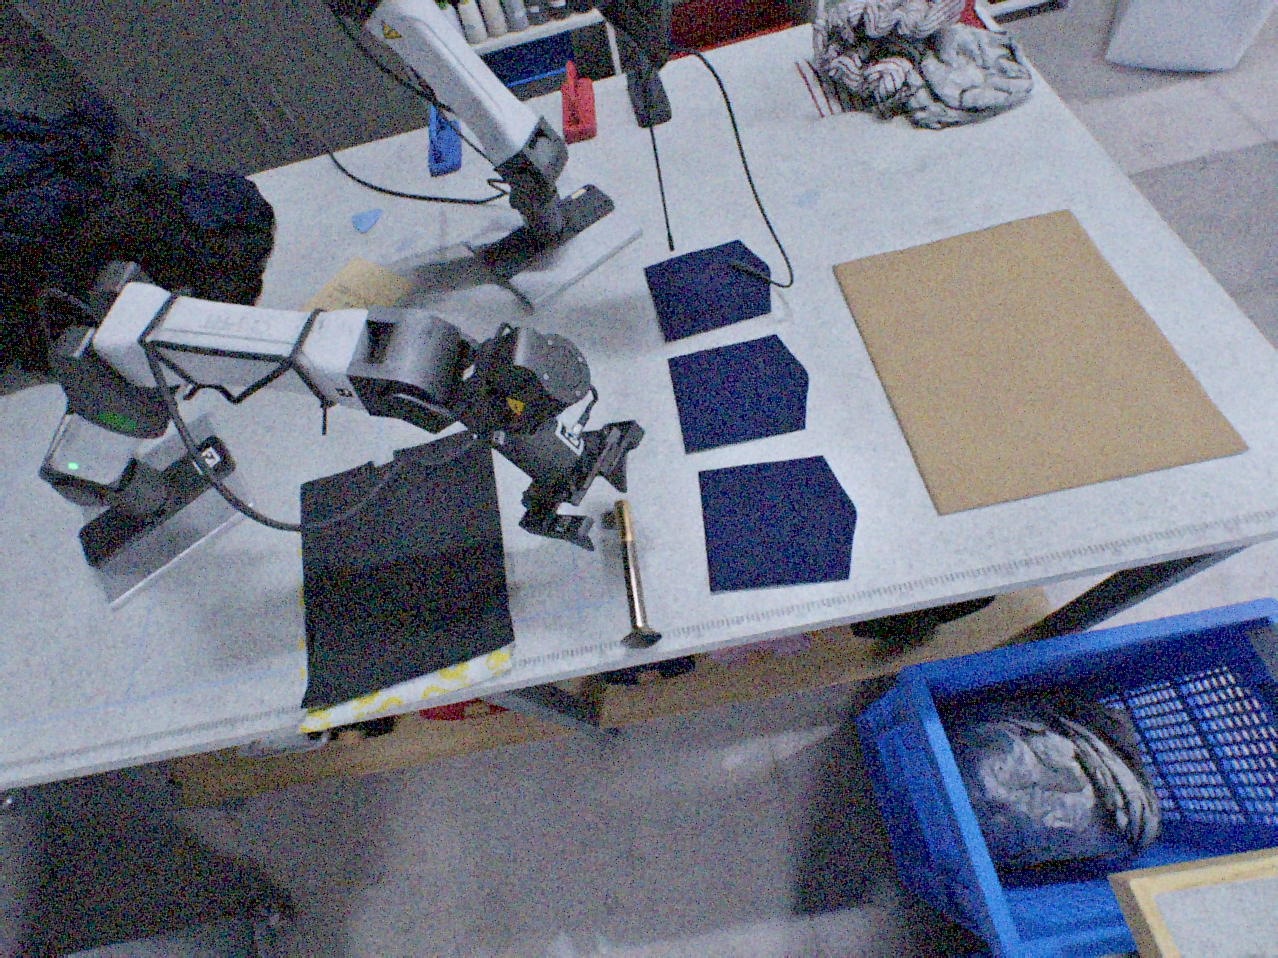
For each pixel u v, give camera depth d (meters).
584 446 0.554
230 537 0.761
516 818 1.285
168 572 0.752
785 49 1.040
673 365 0.763
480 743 1.194
